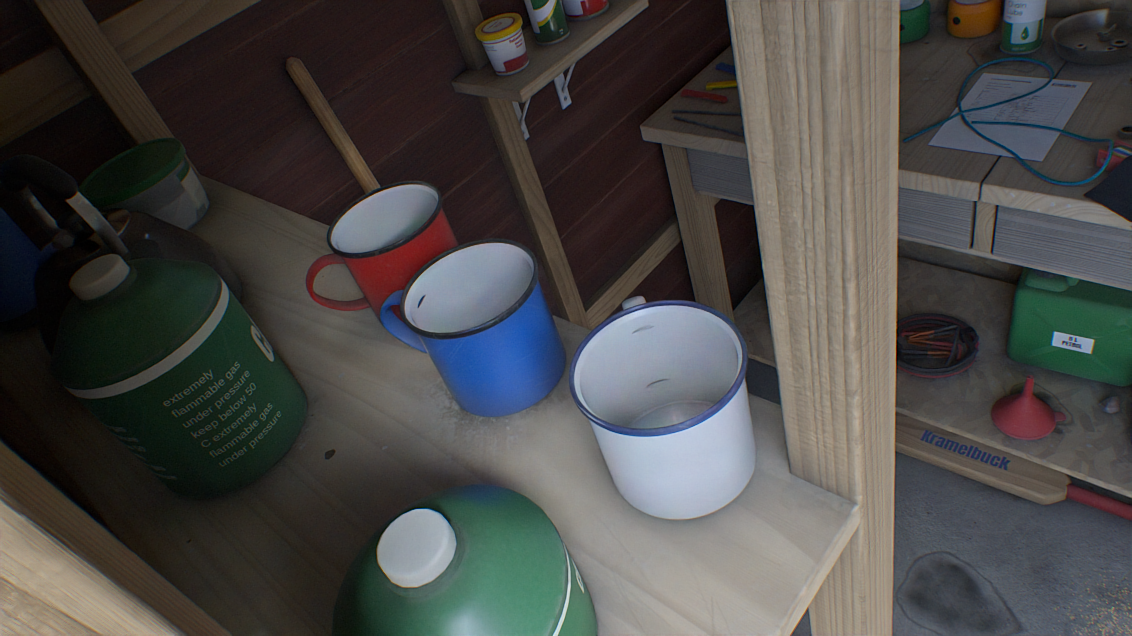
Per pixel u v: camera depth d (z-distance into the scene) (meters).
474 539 0.321
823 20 0.224
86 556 0.108
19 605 0.101
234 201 0.836
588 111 1.486
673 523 0.401
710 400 0.446
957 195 1.185
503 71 1.179
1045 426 1.528
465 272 0.509
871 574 0.437
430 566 0.302
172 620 0.122
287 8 1.007
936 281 1.911
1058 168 1.124
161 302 0.443
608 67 1.491
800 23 0.229
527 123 1.379
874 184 0.272
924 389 1.691
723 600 0.364
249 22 0.977
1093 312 1.478
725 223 1.985
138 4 0.862
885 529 0.430
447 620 0.300
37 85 0.815
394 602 0.309
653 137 1.547
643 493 0.391
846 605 0.461
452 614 0.301
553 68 1.166
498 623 0.303
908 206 1.294
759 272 2.204
